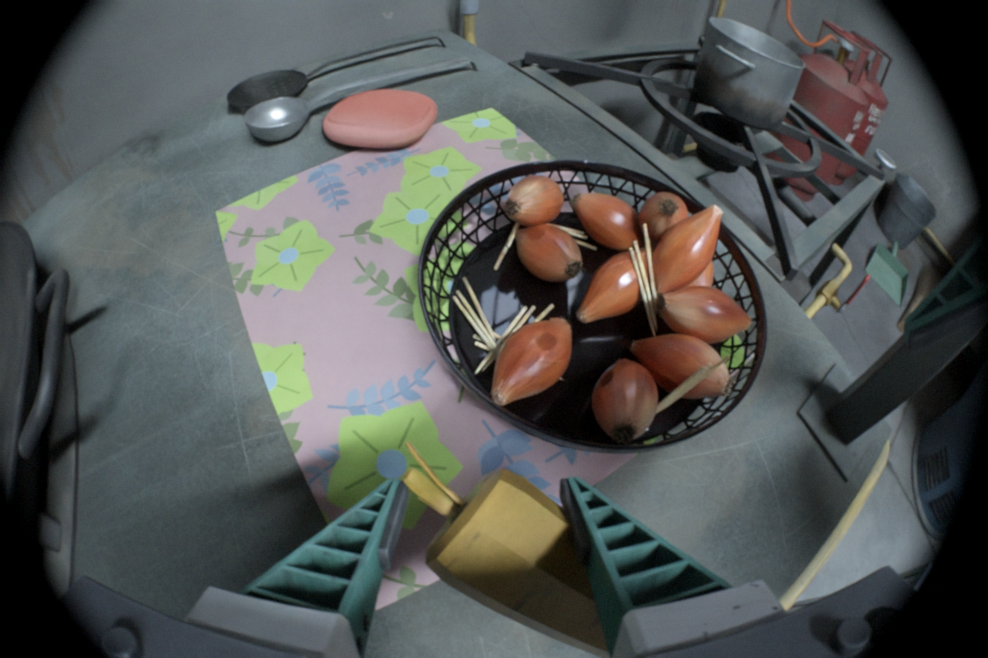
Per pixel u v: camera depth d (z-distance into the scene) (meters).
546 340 0.285
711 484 0.276
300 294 0.352
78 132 0.438
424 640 0.219
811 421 0.296
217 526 0.247
